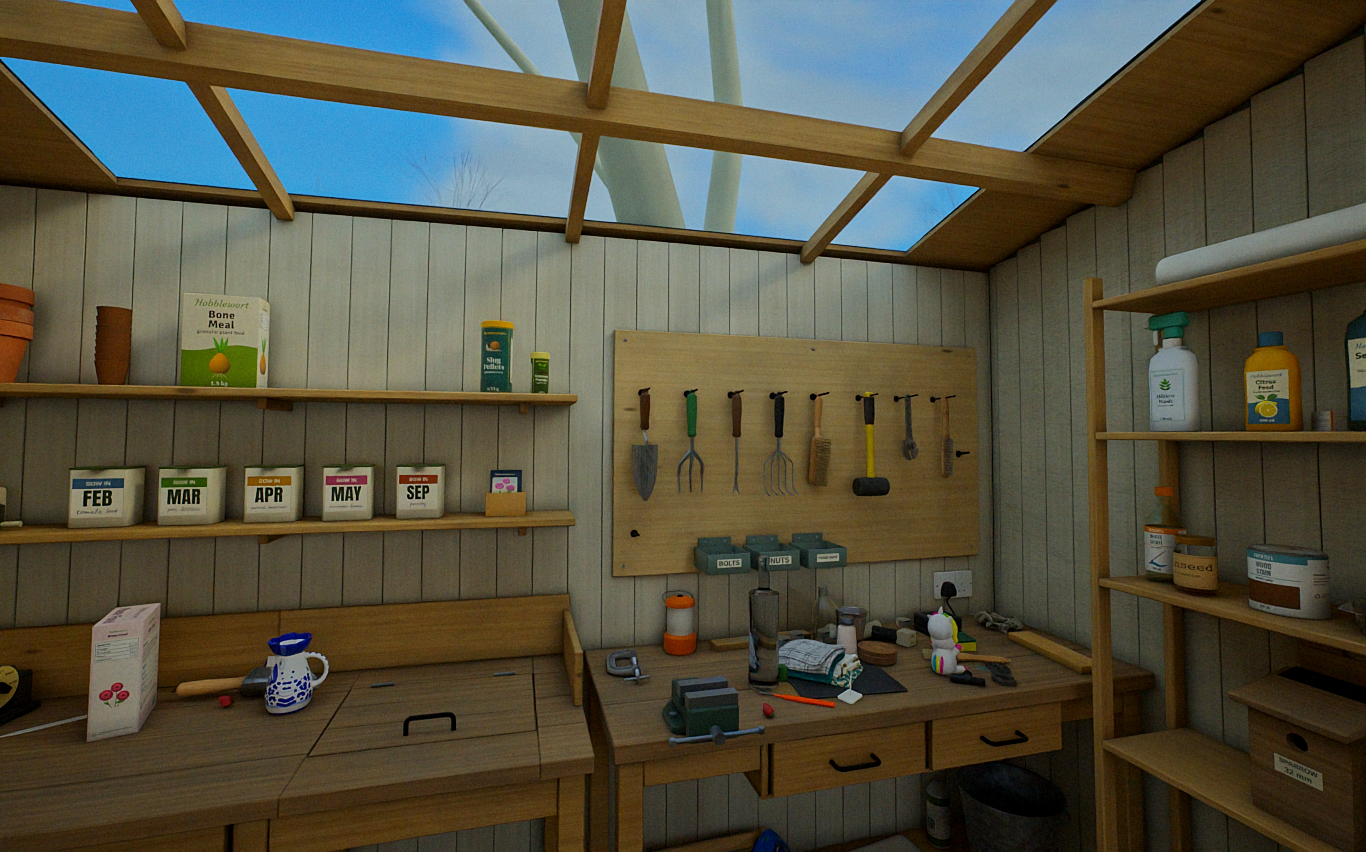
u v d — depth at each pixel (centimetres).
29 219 140.0
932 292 204.9
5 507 131.0
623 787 120.0
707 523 179.5
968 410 205.5
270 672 129.9
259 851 100.7
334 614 151.6
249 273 151.4
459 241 165.2
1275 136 131.4
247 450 149.8
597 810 163.6
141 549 143.3
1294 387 112.3
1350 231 104.5
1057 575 182.6
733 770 126.6
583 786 115.0
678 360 179.1
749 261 187.6
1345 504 119.5
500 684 144.9
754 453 184.3
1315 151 124.8
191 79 108.0
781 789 126.9
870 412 186.9
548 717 128.3
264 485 140.9
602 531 172.5
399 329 160.3
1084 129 143.7
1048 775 184.4
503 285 167.9
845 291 196.0
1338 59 121.6
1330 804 104.2
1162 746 136.6
